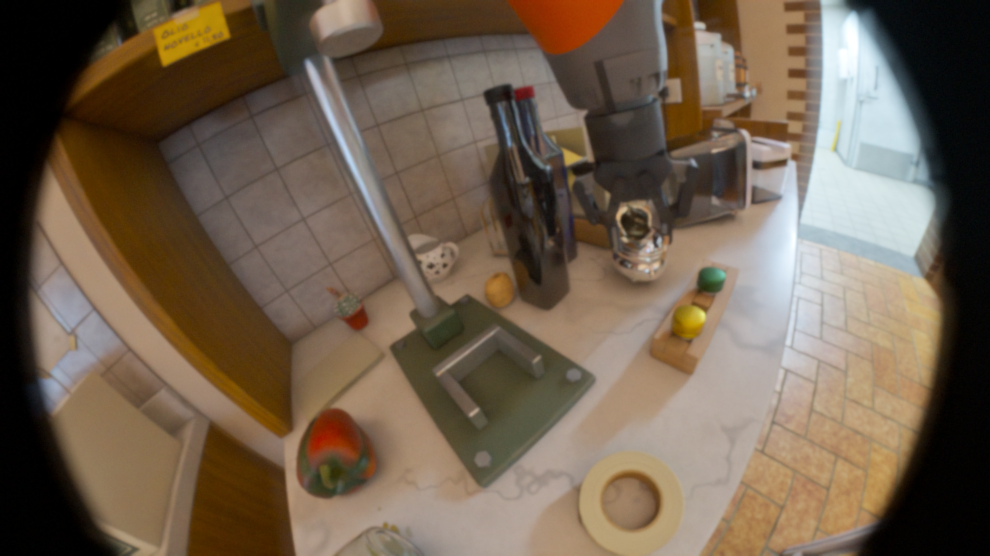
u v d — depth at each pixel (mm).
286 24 106
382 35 336
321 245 460
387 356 371
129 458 178
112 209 126
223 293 306
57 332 156
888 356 527
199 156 283
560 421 227
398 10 273
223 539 238
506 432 220
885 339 581
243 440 456
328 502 204
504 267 480
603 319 312
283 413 295
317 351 432
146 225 177
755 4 789
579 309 339
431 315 328
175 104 191
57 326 156
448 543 161
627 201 263
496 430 224
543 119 667
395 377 332
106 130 120
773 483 535
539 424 217
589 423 216
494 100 230
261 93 308
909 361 433
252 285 400
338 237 475
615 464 165
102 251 115
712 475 142
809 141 1013
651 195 239
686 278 319
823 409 601
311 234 443
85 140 90
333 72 180
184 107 211
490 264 504
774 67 952
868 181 1516
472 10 343
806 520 384
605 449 192
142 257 159
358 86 397
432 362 318
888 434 356
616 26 131
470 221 643
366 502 201
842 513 318
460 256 570
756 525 469
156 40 94
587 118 212
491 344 293
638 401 216
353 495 208
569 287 367
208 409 394
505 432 220
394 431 264
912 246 735
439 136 525
